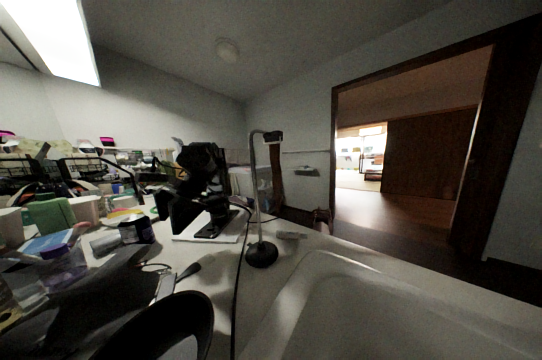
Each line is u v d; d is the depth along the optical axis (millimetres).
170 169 1320
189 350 155
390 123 2254
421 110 1990
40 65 757
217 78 1441
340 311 238
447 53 842
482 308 186
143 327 160
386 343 212
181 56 1117
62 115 881
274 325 172
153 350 156
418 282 227
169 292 189
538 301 653
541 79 670
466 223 983
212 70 1308
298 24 885
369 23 897
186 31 902
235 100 1973
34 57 700
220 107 1787
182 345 159
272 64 1257
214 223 422
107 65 1014
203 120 1619
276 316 181
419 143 2087
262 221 465
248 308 198
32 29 561
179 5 749
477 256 910
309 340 194
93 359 127
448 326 174
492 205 831
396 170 2327
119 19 810
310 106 1438
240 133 2090
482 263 882
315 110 1413
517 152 748
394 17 864
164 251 330
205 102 1623
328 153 1417
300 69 1346
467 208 966
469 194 948
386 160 2387
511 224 806
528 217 767
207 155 250
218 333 171
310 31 938
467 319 170
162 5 746
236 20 843
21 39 598
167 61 1167
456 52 836
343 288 239
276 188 339
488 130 850
